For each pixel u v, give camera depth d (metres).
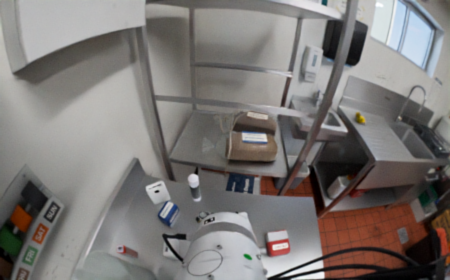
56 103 0.208
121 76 0.416
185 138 0.857
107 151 0.394
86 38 0.167
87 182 0.309
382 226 1.018
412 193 0.947
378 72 0.933
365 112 1.166
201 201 0.520
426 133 0.813
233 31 1.006
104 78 0.346
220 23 0.981
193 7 0.615
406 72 0.824
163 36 0.613
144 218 0.442
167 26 0.623
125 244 0.356
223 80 1.247
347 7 0.258
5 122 0.091
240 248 0.108
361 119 1.015
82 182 0.291
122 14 0.228
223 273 0.078
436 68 0.624
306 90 1.187
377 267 0.062
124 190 0.441
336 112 1.250
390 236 0.888
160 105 0.718
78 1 0.122
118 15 0.219
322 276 0.293
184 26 0.807
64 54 0.201
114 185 0.425
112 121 0.408
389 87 0.971
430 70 0.710
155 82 0.636
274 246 0.367
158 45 0.593
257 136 0.725
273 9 0.484
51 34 0.103
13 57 0.074
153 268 0.317
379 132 0.928
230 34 1.022
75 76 0.248
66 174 0.241
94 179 0.337
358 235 1.024
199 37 1.059
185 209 0.490
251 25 0.963
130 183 0.477
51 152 0.202
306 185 1.579
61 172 0.227
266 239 0.405
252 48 1.063
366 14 0.699
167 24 0.617
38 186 0.157
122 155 0.470
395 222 0.995
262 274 0.086
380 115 1.143
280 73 0.844
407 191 0.915
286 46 1.012
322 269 0.099
